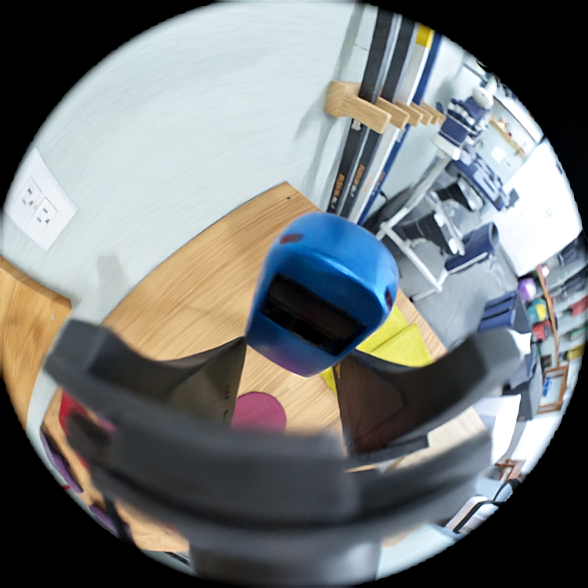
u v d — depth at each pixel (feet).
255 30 0.230
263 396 0.876
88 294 0.697
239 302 1.006
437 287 3.145
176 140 0.549
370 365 0.246
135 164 0.497
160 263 1.045
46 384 0.533
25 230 0.183
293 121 0.846
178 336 0.925
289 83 0.589
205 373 0.235
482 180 1.535
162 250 0.983
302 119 0.865
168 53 0.178
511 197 1.889
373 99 0.696
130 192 0.573
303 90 0.666
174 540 0.390
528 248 3.637
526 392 2.327
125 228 0.678
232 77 0.431
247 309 1.000
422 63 0.436
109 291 0.829
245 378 0.903
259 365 0.927
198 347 0.922
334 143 1.243
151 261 0.971
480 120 1.001
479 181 1.575
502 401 2.422
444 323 3.927
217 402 0.270
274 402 0.872
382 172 1.790
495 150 3.428
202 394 0.222
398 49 0.361
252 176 1.048
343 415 0.330
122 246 0.730
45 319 0.413
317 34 0.315
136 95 0.261
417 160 3.175
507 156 3.040
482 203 5.758
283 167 1.156
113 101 0.211
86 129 0.211
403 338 0.958
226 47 0.274
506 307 3.125
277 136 0.888
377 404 0.206
